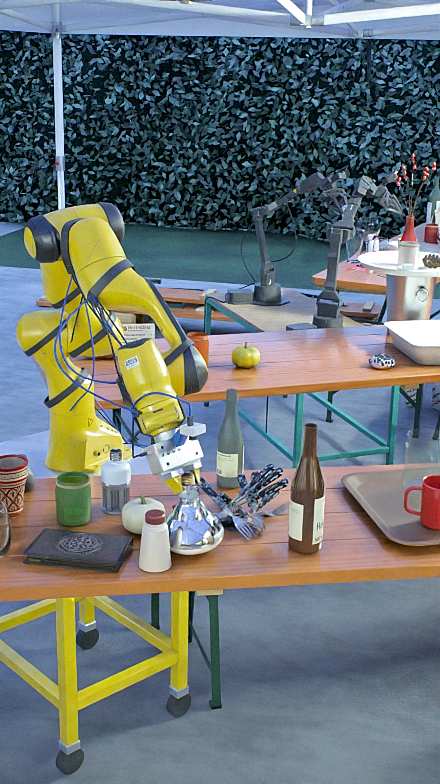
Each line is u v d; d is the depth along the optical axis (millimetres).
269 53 9270
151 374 1905
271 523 2088
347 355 3294
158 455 1887
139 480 2286
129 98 10125
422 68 9247
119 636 3077
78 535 1967
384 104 9103
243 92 9360
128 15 6515
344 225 4220
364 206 9558
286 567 1908
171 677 2678
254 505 2077
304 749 2590
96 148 10146
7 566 1890
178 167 10211
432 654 3019
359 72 9319
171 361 1996
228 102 9644
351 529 2069
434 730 2675
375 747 2604
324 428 4856
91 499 2183
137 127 10045
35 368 5687
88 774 2483
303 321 4475
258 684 2855
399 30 6079
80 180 10309
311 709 2750
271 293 4760
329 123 9288
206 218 10420
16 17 6059
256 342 3422
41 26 6402
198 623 3157
